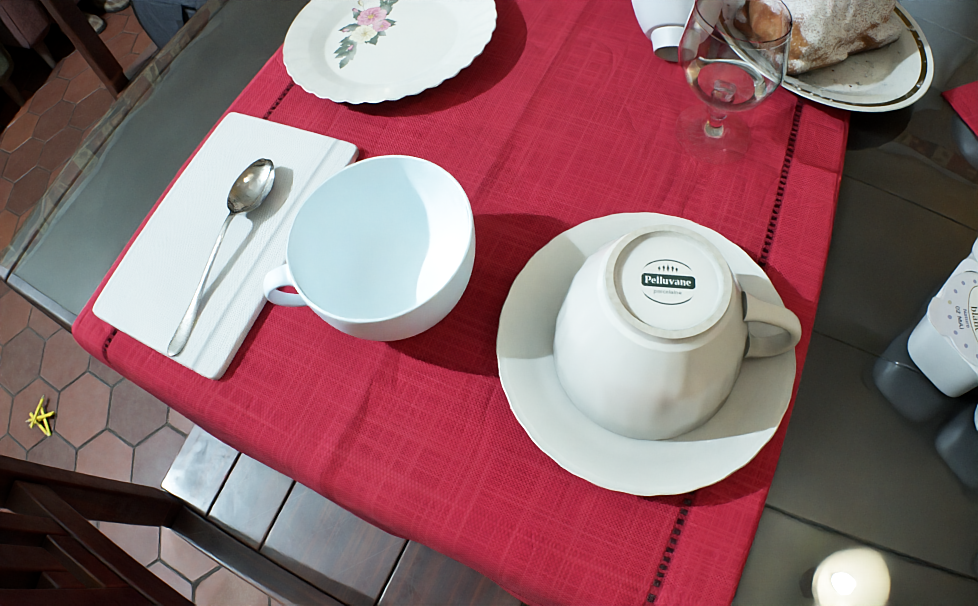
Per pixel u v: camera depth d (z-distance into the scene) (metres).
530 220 0.465
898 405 0.385
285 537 0.661
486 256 0.454
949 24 0.552
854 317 0.417
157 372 0.434
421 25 0.567
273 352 0.435
